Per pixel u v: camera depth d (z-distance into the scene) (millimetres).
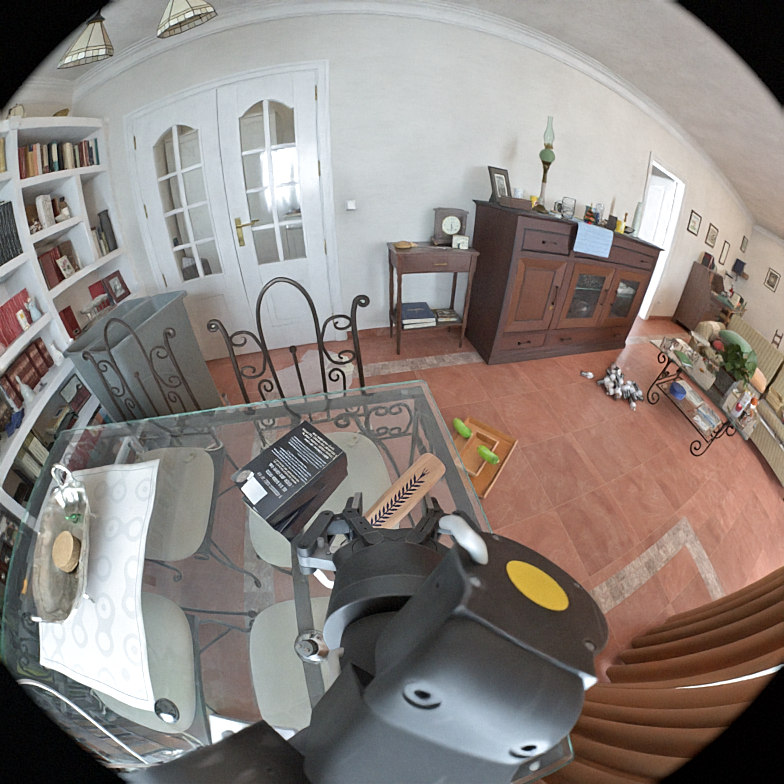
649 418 1583
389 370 1982
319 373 1947
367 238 1793
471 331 2244
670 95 658
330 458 452
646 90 805
